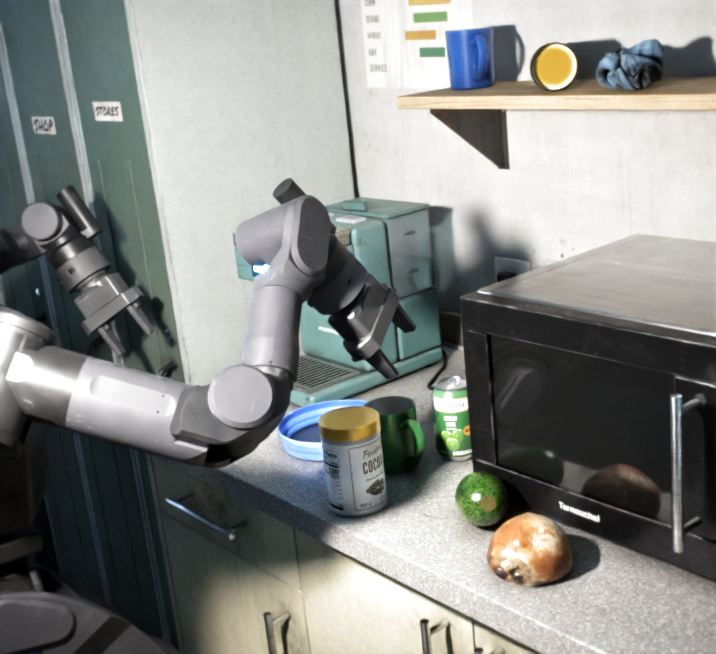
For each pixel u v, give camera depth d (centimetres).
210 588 184.6
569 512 129.9
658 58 143.7
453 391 152.1
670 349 111.9
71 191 182.4
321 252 132.3
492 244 194.8
